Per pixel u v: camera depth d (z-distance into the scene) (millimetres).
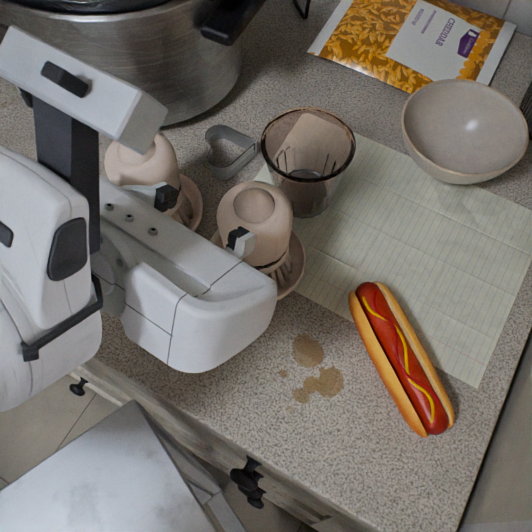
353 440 478
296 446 477
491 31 687
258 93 663
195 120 645
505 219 576
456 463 468
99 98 241
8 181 257
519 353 511
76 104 246
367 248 563
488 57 669
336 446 476
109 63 532
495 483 444
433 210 582
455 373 503
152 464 509
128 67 537
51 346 274
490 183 597
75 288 277
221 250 364
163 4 496
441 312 530
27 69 258
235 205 449
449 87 593
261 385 502
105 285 343
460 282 544
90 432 523
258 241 444
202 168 614
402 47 660
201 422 489
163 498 496
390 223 576
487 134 598
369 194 593
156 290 307
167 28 509
